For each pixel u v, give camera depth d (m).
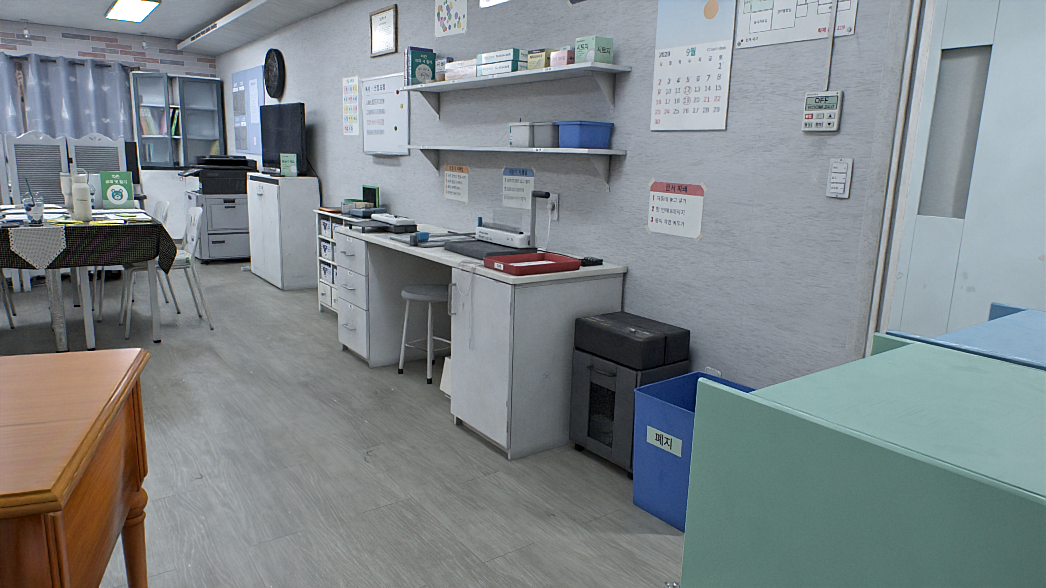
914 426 0.415
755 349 2.374
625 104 2.771
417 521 2.205
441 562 1.990
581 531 2.177
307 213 5.662
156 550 2.004
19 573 0.832
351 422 2.984
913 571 0.381
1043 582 0.330
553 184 3.198
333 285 4.678
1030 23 2.952
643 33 2.656
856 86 2.003
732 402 0.471
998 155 3.095
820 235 2.138
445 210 4.053
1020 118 3.014
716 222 2.458
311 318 4.769
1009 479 0.348
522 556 2.032
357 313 3.752
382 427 2.941
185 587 1.841
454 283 2.831
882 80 1.928
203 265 6.705
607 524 2.223
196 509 2.235
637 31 2.680
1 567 0.824
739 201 2.370
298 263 5.692
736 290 2.415
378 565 1.966
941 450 0.381
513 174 3.450
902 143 1.955
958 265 3.272
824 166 2.106
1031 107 2.977
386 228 3.759
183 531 2.106
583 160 3.011
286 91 6.231
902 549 0.384
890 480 0.386
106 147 5.499
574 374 2.694
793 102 2.170
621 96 2.785
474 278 2.712
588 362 2.620
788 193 2.214
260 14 5.644
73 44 7.453
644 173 2.721
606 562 2.015
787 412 0.437
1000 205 3.107
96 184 4.691
